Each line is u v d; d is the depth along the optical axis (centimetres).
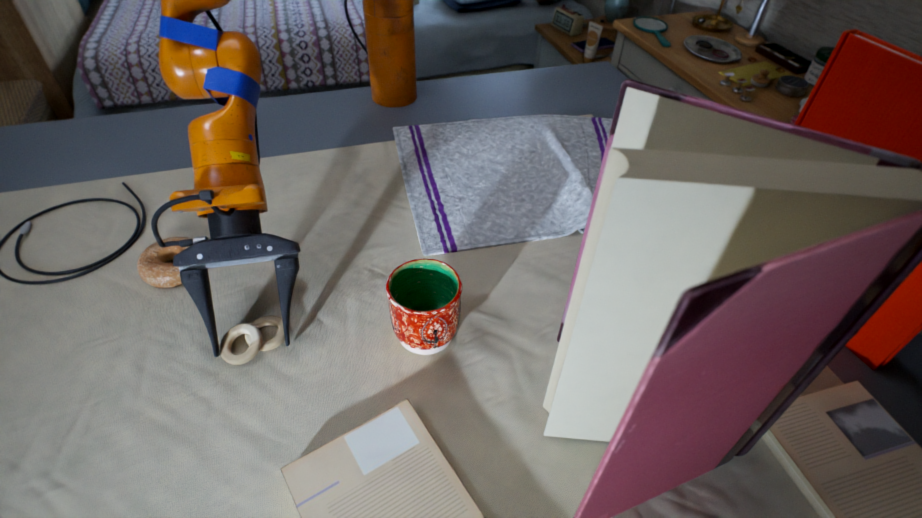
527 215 80.6
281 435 54.3
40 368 59.2
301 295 68.1
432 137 95.7
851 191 31.2
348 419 55.8
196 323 64.4
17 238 73.2
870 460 52.2
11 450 52.4
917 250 33.4
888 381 61.4
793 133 36.0
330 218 79.3
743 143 38.1
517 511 49.6
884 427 54.9
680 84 137.3
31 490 49.7
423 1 213.2
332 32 184.5
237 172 57.3
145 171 86.6
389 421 53.7
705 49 142.2
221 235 57.6
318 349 62.1
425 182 85.9
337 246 74.9
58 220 77.1
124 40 172.3
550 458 53.4
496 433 55.2
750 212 32.5
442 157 91.2
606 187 35.8
